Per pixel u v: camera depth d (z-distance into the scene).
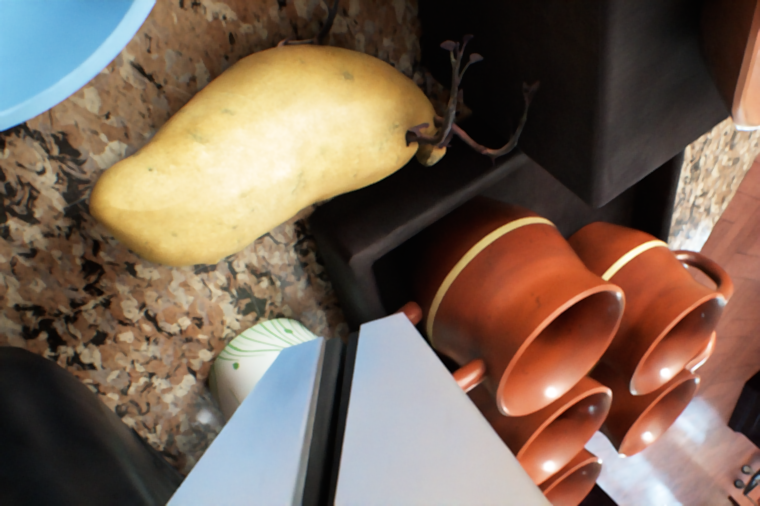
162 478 0.274
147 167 0.221
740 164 0.600
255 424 0.086
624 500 5.336
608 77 0.236
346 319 0.395
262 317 0.359
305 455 0.081
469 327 0.344
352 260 0.322
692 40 0.253
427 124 0.255
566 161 0.279
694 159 0.543
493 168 0.343
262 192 0.236
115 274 0.290
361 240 0.324
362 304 0.346
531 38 0.252
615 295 0.357
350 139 0.254
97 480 0.220
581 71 0.241
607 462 4.419
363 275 0.329
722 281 0.503
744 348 4.767
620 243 0.458
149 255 0.231
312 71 0.248
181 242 0.230
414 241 0.367
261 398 0.088
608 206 0.488
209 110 0.235
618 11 0.218
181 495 0.082
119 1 0.179
